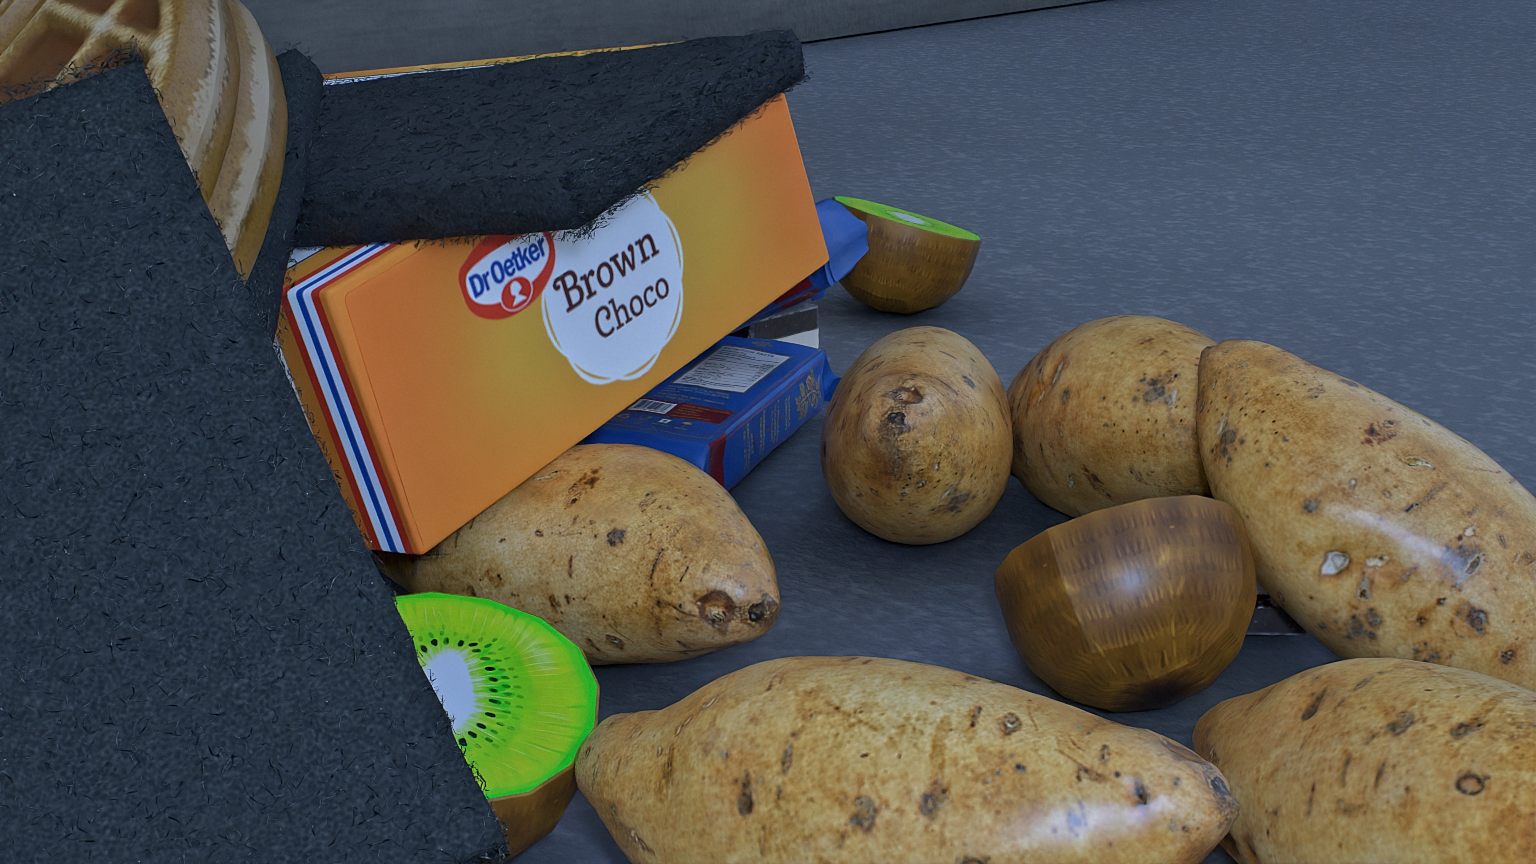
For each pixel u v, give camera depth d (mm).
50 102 407
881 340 592
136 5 452
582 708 422
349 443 471
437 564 504
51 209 399
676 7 1380
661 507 484
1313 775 391
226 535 382
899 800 363
